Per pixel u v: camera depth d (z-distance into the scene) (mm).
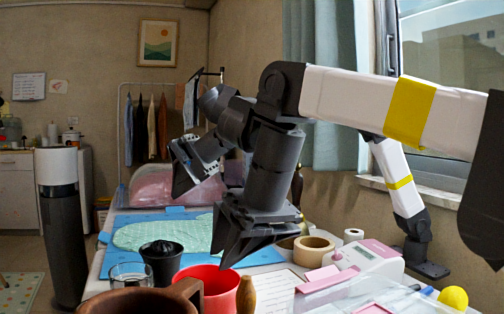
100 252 709
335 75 284
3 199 2286
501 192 169
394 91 244
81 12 2765
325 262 624
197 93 1762
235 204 387
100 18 2851
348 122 283
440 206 695
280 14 1602
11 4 2432
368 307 319
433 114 221
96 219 2721
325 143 964
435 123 220
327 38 929
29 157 2357
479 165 181
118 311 257
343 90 281
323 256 638
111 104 3013
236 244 382
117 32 2939
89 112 2937
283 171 360
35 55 2643
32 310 1364
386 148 602
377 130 263
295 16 1084
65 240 1408
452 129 207
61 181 1382
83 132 2935
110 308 249
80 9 2755
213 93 575
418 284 535
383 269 541
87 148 2735
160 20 3072
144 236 821
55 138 2694
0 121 2214
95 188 3038
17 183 2331
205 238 834
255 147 375
